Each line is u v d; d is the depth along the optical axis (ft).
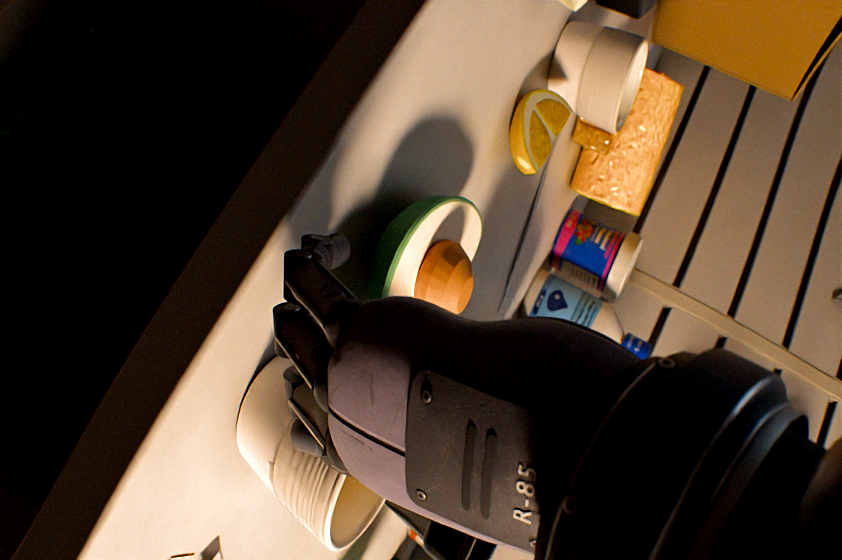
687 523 0.262
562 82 1.305
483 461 0.389
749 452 0.266
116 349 2.056
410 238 0.804
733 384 0.286
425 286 0.860
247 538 0.927
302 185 0.708
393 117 0.814
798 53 1.911
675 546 0.262
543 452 0.366
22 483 1.395
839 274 2.110
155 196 1.947
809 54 1.894
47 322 1.740
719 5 1.952
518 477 0.379
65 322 1.806
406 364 0.416
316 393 0.497
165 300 0.692
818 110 2.365
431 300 0.867
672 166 2.412
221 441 0.757
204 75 1.932
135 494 0.644
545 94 1.209
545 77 1.318
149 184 1.903
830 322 2.057
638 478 0.275
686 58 2.591
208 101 1.997
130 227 1.903
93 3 1.482
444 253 0.860
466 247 1.025
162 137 1.860
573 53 1.263
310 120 0.742
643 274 2.273
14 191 1.483
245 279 0.679
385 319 0.435
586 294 2.009
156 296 2.134
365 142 0.777
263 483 0.902
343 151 0.741
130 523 0.654
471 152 1.111
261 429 0.733
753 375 0.293
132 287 2.014
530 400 0.370
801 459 0.269
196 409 0.685
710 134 2.429
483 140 1.141
